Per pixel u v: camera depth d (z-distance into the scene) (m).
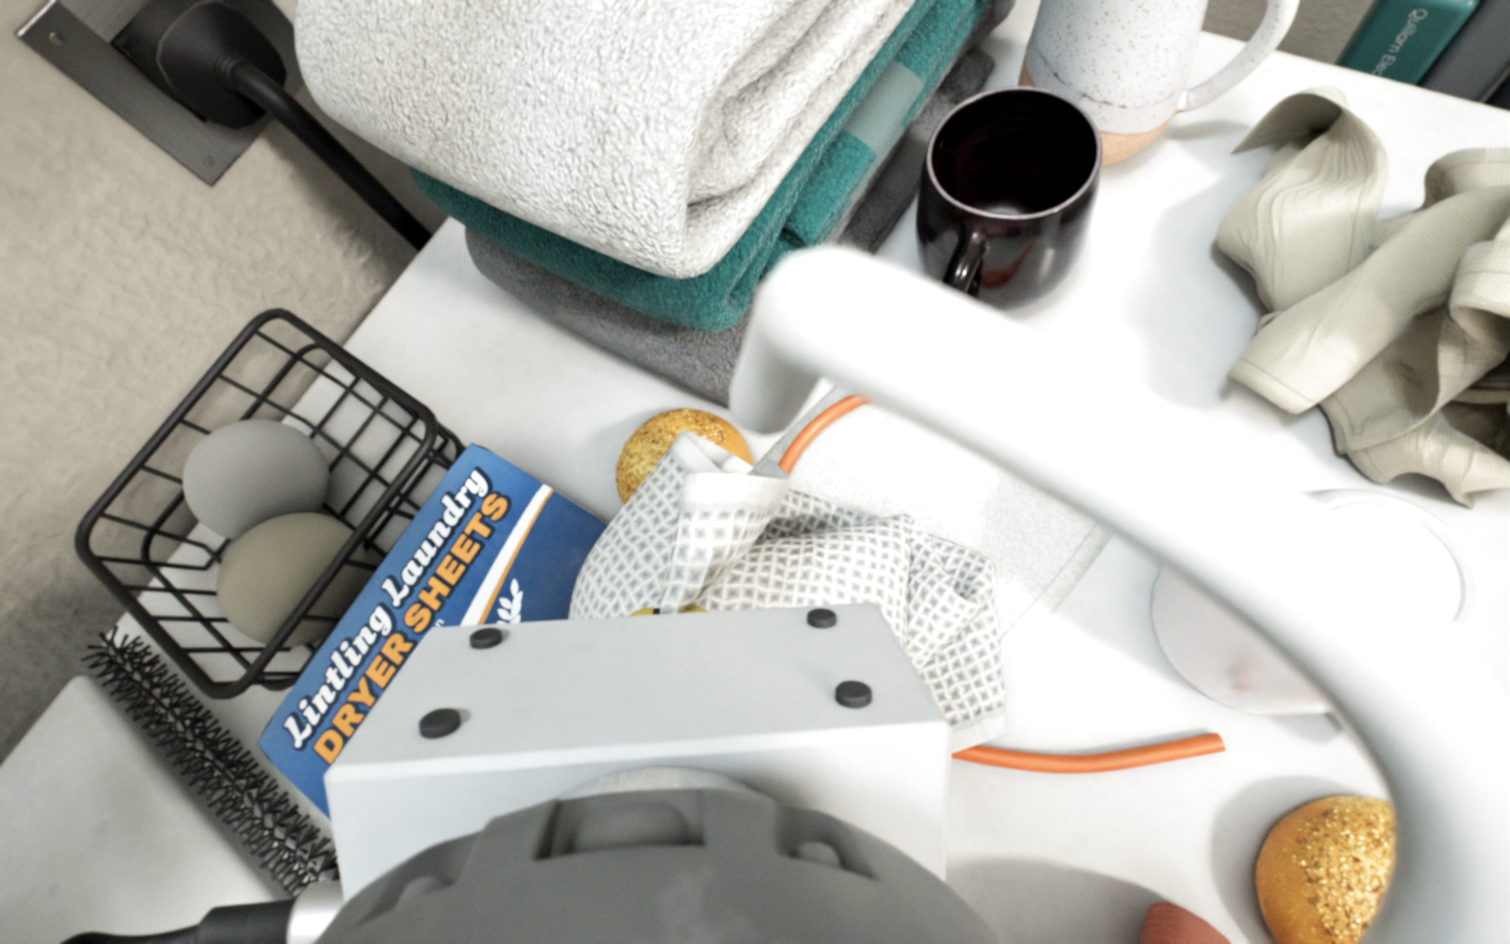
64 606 0.540
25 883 0.410
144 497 0.551
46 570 0.518
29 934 0.400
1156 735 0.324
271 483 0.399
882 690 0.123
